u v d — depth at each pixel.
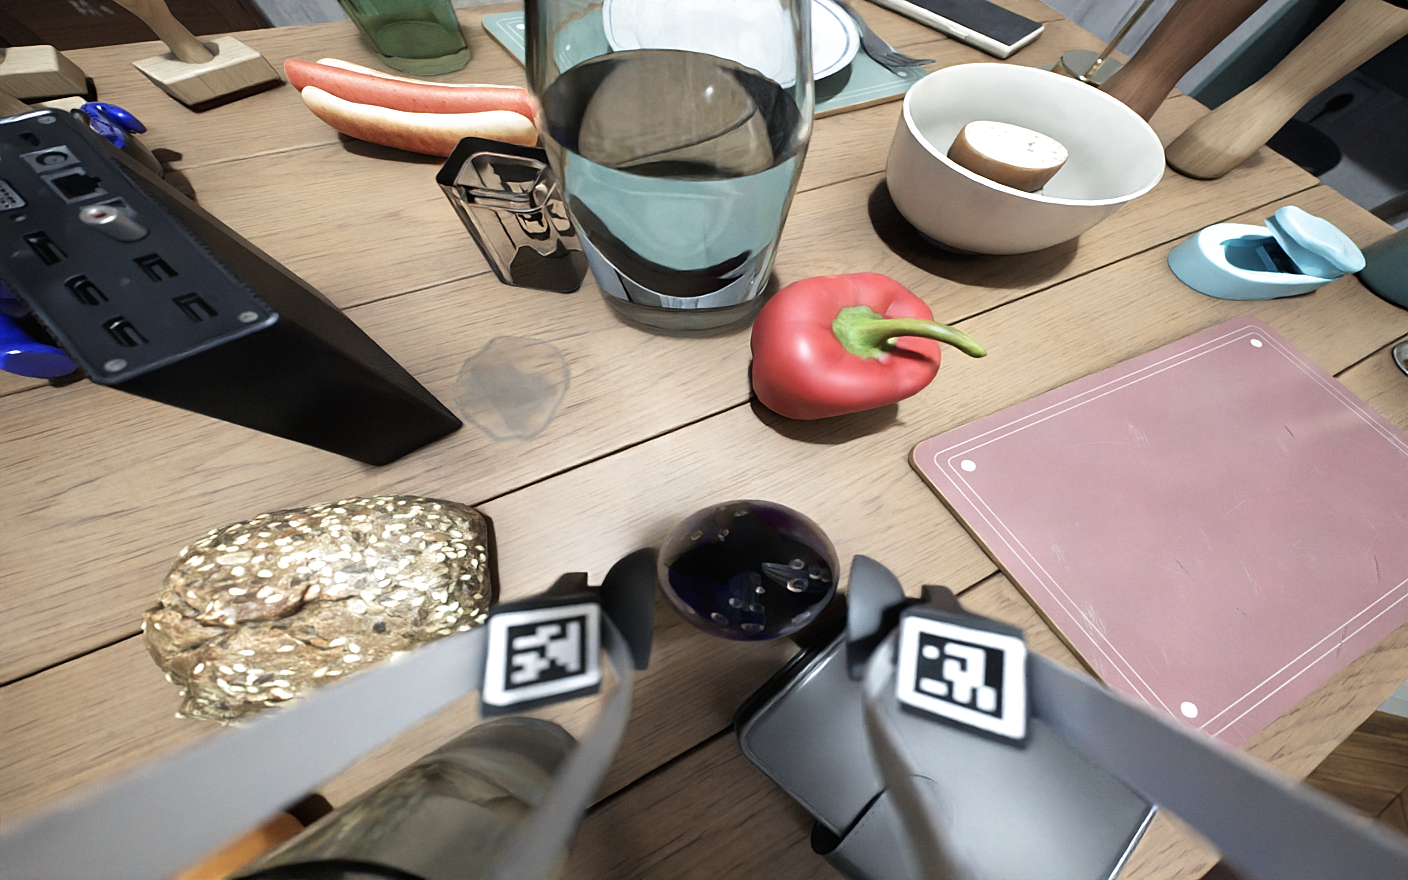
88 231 0.111
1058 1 1.333
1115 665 0.179
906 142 0.208
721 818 0.151
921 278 0.256
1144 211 0.301
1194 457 0.222
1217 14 0.230
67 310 0.103
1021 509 0.201
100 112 0.204
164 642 0.129
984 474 0.206
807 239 0.259
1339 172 1.127
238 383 0.115
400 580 0.139
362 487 0.180
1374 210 0.450
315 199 0.233
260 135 0.245
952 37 0.360
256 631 0.125
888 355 0.162
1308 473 0.226
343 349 0.132
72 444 0.175
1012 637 0.066
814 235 0.260
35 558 0.159
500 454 0.191
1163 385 0.238
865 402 0.157
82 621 0.153
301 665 0.128
